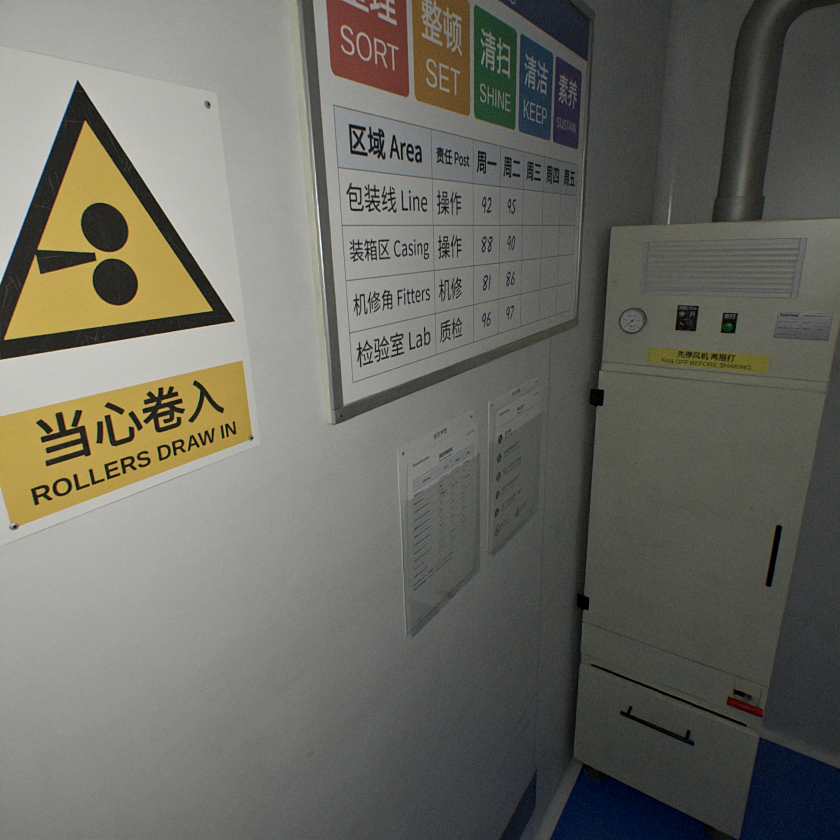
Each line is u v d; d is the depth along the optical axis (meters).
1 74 0.361
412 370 0.784
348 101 0.608
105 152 0.420
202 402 0.520
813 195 1.578
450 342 0.858
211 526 0.553
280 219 0.568
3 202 0.372
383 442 0.770
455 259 0.835
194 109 0.472
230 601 0.587
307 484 0.658
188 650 0.552
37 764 0.448
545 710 1.611
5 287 0.380
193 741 0.574
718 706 1.546
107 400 0.448
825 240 1.144
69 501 0.435
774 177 1.617
